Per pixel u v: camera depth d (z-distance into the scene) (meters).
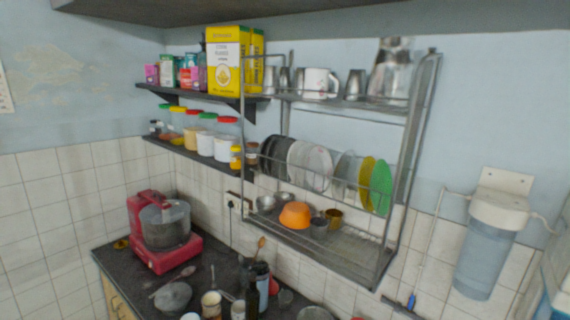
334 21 0.929
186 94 1.223
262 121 1.258
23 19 1.145
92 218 1.546
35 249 1.367
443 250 0.858
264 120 1.249
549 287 0.596
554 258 0.617
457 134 0.770
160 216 1.527
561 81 0.617
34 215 1.330
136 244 1.488
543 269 0.662
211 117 1.277
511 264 0.750
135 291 1.301
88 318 1.668
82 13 1.242
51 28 1.221
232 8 0.982
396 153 0.893
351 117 0.968
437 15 0.739
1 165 1.194
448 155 0.797
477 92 0.720
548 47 0.618
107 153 1.526
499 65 0.680
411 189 0.872
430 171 0.838
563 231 0.611
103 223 1.601
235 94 1.086
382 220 0.970
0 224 1.238
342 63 0.945
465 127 0.755
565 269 0.546
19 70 1.172
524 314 0.698
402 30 0.802
